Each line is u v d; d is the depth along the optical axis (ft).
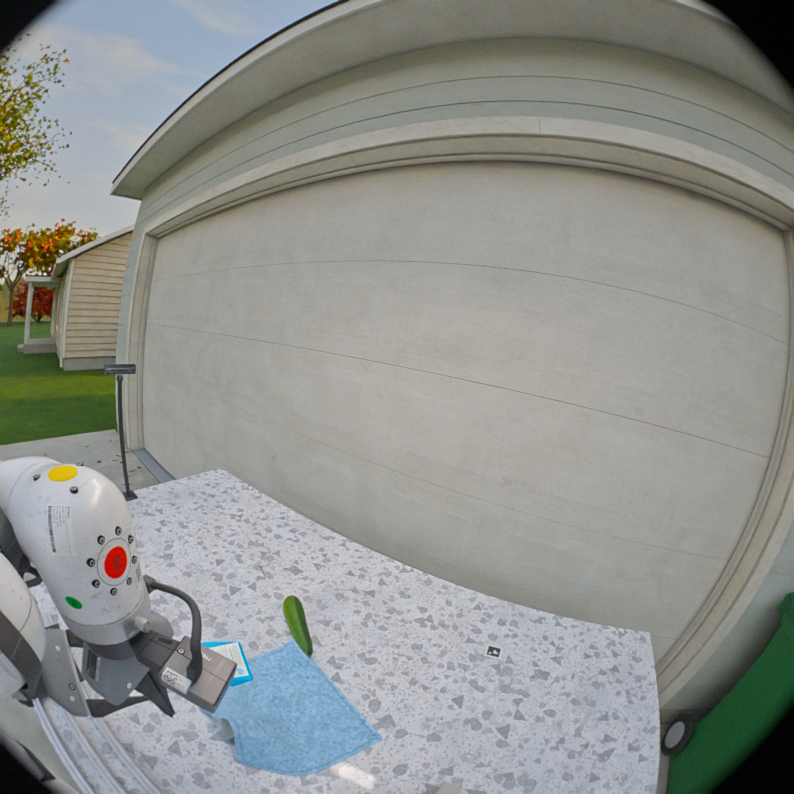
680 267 2.543
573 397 3.463
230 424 6.771
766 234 1.594
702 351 2.520
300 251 5.398
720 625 1.744
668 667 2.289
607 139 2.280
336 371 5.159
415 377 4.495
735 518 2.211
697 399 2.601
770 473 1.872
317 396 5.387
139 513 2.959
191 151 6.898
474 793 0.760
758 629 1.276
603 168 2.779
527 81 2.616
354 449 5.110
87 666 0.339
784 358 1.738
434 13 2.291
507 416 3.899
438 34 2.785
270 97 4.827
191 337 7.543
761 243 1.692
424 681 1.744
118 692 0.344
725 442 2.380
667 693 1.943
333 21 2.604
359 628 2.244
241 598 2.293
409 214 4.306
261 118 5.199
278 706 1.349
